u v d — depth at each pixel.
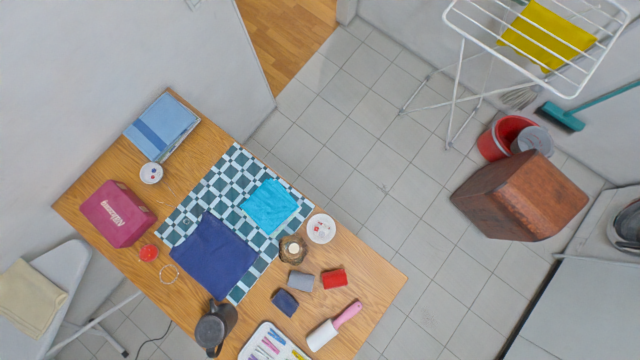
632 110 1.409
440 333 1.703
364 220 1.839
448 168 1.900
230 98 1.459
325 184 1.889
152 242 0.947
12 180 0.817
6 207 0.855
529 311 1.708
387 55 2.072
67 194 0.983
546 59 1.199
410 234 1.818
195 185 0.984
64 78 0.755
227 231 0.933
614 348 1.169
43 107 0.759
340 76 2.043
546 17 1.076
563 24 1.062
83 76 0.791
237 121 1.677
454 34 1.714
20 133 0.754
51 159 0.872
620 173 1.761
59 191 0.970
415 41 1.968
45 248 1.086
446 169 1.899
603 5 1.150
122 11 0.766
